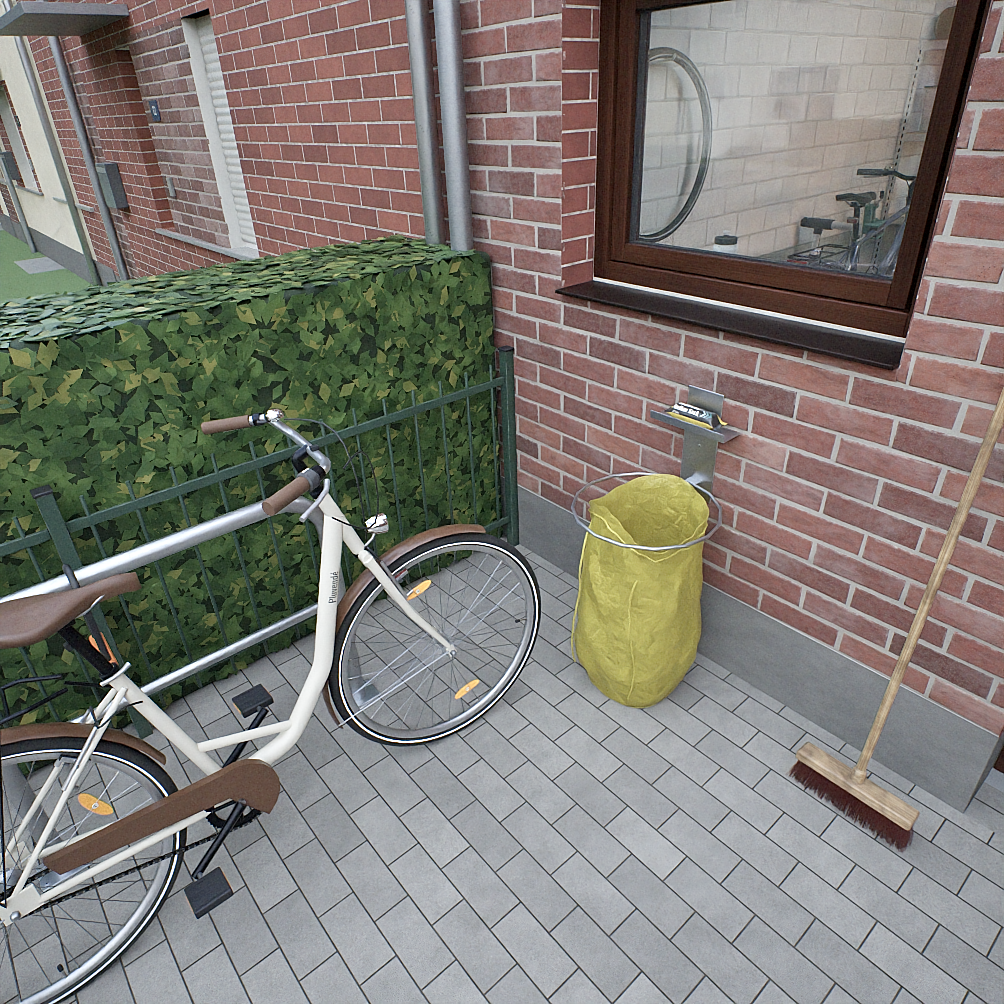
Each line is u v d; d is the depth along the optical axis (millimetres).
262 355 2062
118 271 6589
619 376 2250
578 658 2254
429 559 2749
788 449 1873
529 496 2878
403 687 2337
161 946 1633
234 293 2045
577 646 2236
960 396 1500
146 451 1943
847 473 1765
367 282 2205
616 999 1501
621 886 1718
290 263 2405
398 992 1530
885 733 1950
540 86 2080
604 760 2048
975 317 1425
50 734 1365
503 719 2200
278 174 3588
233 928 1664
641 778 1989
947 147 1507
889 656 1857
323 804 1955
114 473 1905
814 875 1722
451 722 2133
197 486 2017
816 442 1801
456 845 1831
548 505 2798
